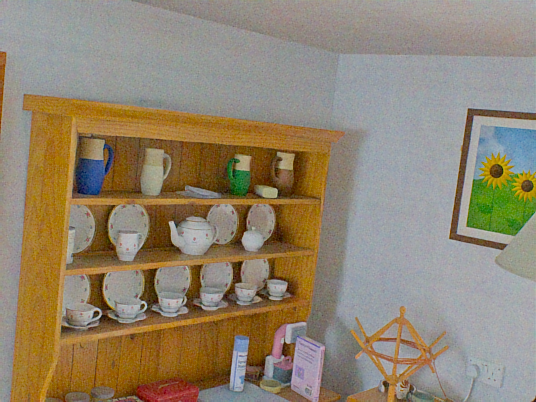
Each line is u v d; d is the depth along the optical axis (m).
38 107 2.144
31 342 2.240
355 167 3.278
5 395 2.349
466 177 2.893
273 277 3.185
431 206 3.013
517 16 1.954
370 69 3.218
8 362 2.338
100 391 2.454
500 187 2.795
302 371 2.922
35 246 2.220
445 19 2.126
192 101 2.732
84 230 2.411
